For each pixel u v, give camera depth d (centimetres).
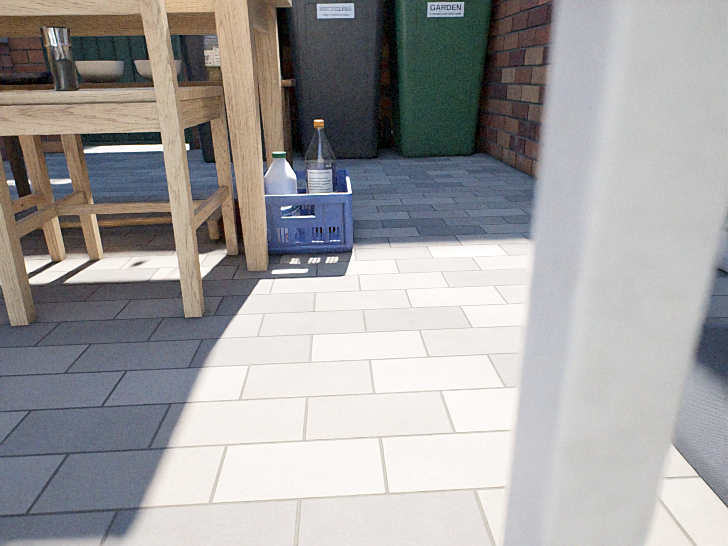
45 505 61.1
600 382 9.7
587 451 10.2
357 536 56.2
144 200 215.4
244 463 67.1
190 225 102.7
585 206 8.6
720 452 67.1
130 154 350.7
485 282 124.0
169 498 61.7
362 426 73.8
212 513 59.5
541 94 233.6
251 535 56.5
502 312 108.2
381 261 139.4
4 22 164.5
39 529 57.8
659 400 9.9
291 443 70.6
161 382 85.5
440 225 171.7
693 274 9.0
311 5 277.5
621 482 10.6
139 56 347.4
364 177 255.6
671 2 7.4
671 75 7.8
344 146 309.1
